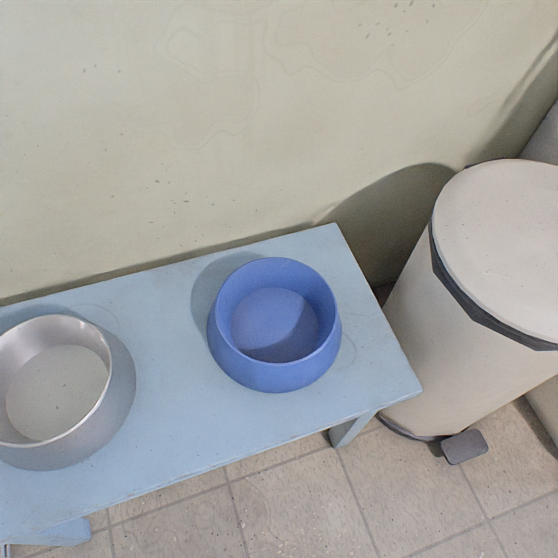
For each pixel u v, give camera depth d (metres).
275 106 0.570
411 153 0.745
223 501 0.876
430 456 0.939
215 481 0.894
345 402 0.586
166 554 0.826
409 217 0.917
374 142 0.691
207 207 0.685
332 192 0.760
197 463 0.538
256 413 0.573
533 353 0.550
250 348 0.612
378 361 0.618
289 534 0.853
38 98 0.460
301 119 0.603
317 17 0.490
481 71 0.642
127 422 0.559
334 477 0.909
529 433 0.975
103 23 0.422
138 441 0.548
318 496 0.889
